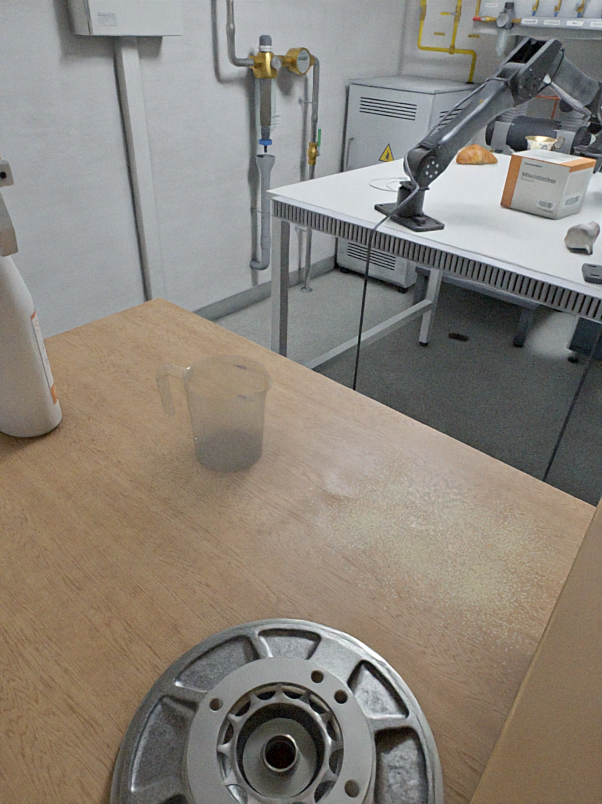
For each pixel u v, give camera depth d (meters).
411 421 0.553
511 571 0.407
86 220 1.906
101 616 0.364
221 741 0.284
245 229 2.497
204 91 2.057
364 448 0.516
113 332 0.678
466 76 2.684
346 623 0.367
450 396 2.123
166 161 2.052
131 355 0.636
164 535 0.422
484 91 1.188
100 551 0.407
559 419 2.027
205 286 2.449
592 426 2.000
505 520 0.448
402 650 0.353
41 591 0.377
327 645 0.341
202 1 1.911
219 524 0.433
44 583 0.383
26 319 0.454
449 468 0.497
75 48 1.664
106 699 0.321
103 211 1.941
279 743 0.295
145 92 1.885
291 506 0.451
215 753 0.274
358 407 0.569
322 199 1.374
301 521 0.439
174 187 2.123
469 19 2.574
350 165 2.745
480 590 0.392
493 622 0.372
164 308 0.738
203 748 0.276
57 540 0.414
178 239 2.235
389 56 2.779
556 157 1.310
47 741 0.301
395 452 0.513
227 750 0.279
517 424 1.992
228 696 0.297
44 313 1.924
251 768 0.282
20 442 0.503
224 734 0.286
